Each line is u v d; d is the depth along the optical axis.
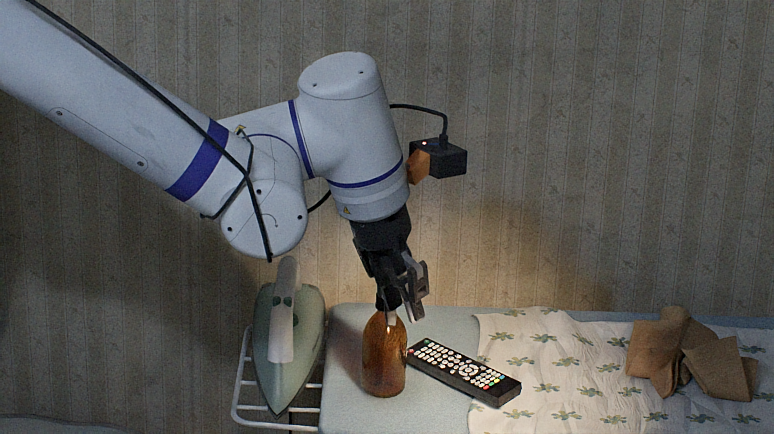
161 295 3.004
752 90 2.815
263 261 2.971
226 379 3.070
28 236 2.964
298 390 2.642
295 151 2.168
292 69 2.824
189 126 2.022
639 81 2.815
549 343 2.758
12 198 2.935
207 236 2.954
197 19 2.792
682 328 2.626
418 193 2.909
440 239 2.944
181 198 2.056
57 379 3.081
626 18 2.771
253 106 2.852
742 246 2.933
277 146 2.131
